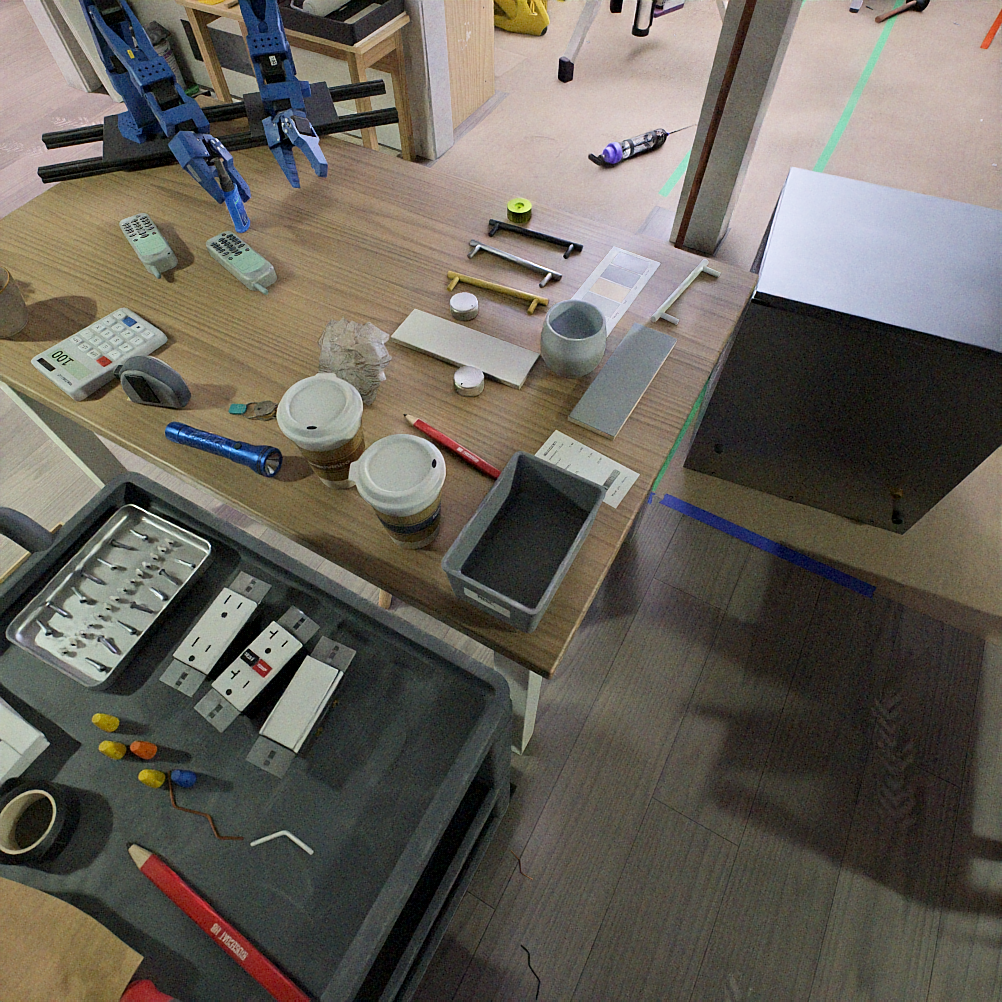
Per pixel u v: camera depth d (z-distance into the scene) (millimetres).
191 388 831
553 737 1313
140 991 400
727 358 1336
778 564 1525
